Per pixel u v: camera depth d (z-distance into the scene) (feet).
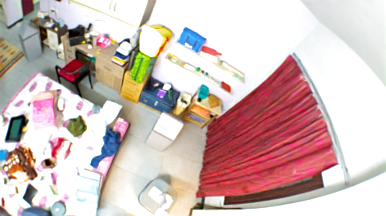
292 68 5.454
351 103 3.060
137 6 5.434
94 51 7.065
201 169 9.230
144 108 9.684
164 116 6.850
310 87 4.868
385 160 1.593
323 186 2.927
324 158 3.004
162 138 7.297
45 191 3.561
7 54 5.663
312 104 4.247
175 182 8.026
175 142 9.446
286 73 5.708
